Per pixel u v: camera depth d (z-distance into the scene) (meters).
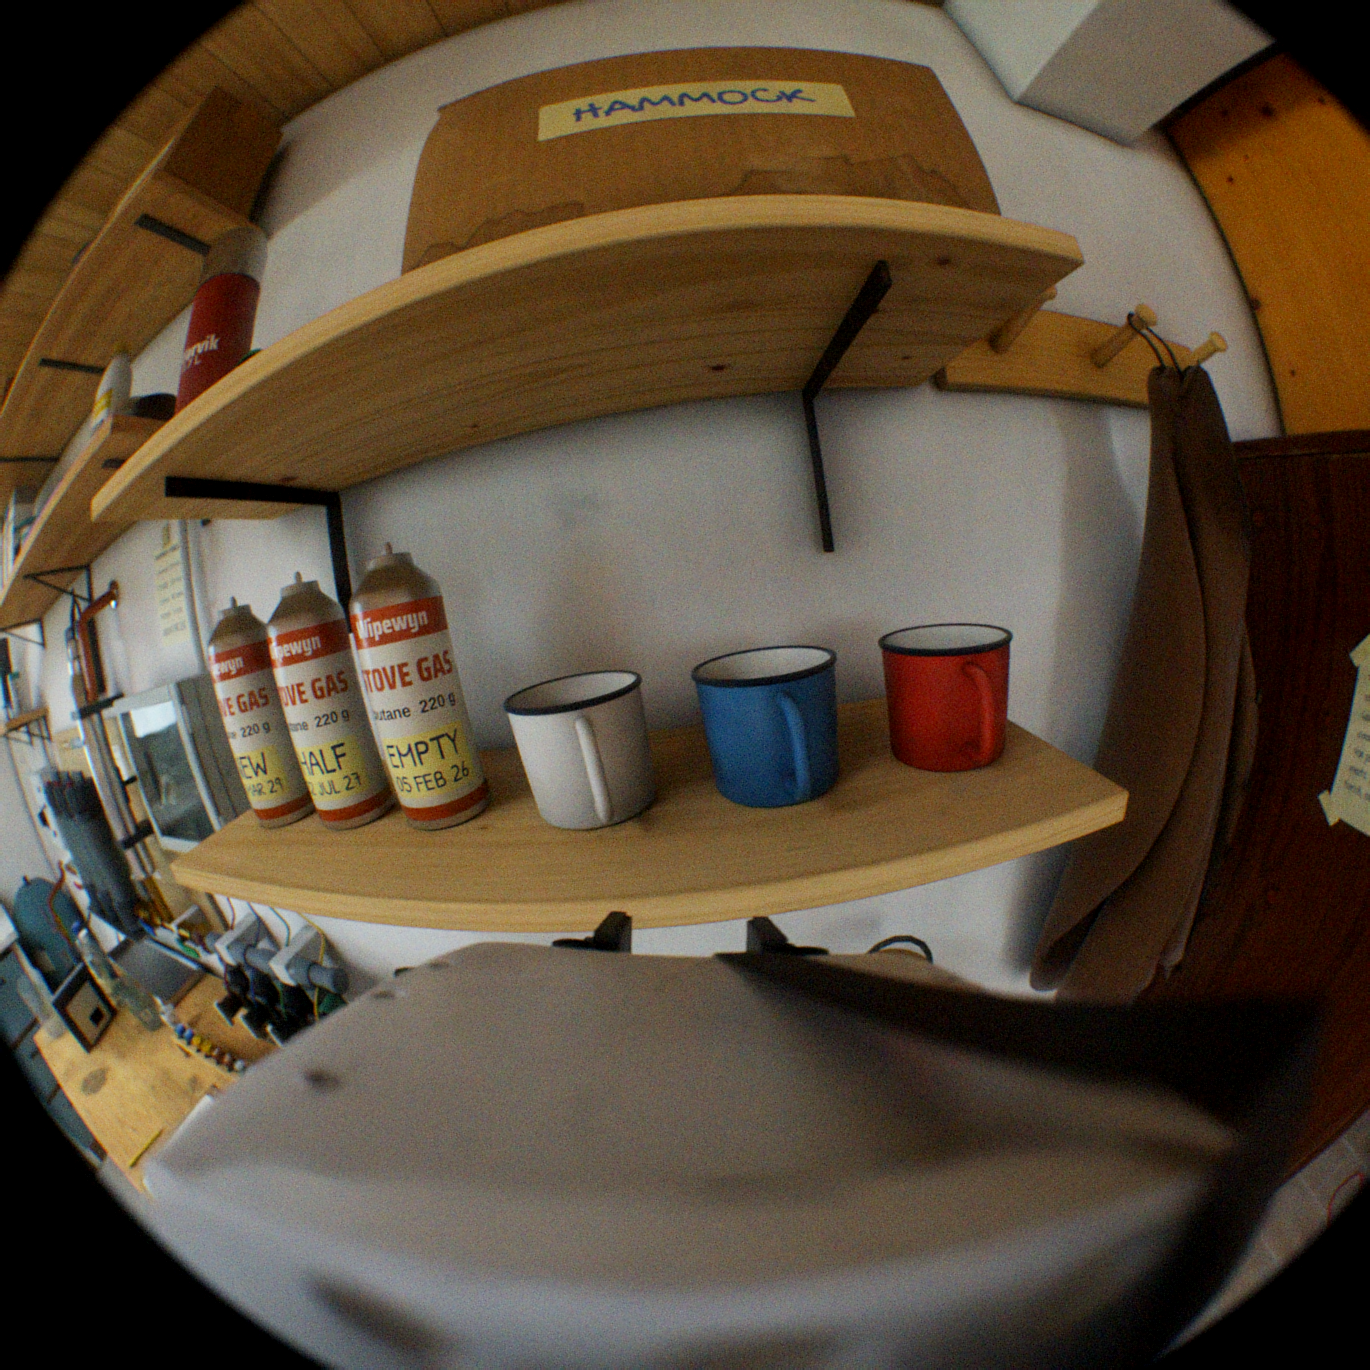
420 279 0.152
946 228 0.159
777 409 0.418
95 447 0.171
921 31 0.282
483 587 0.436
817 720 0.280
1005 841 0.219
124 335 0.233
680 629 0.453
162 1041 0.280
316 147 0.273
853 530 0.443
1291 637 0.368
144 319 0.247
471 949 0.076
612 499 0.427
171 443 0.150
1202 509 0.299
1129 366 0.393
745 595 0.450
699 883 0.223
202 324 0.189
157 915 0.411
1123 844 0.371
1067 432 0.430
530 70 0.292
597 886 0.226
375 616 0.260
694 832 0.271
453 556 0.428
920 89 0.150
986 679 0.245
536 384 0.297
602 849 0.261
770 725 0.272
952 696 0.277
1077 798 0.229
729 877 0.225
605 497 0.427
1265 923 0.368
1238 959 0.402
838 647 0.464
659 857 0.249
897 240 0.169
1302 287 0.246
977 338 0.285
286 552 0.412
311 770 0.277
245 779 0.277
